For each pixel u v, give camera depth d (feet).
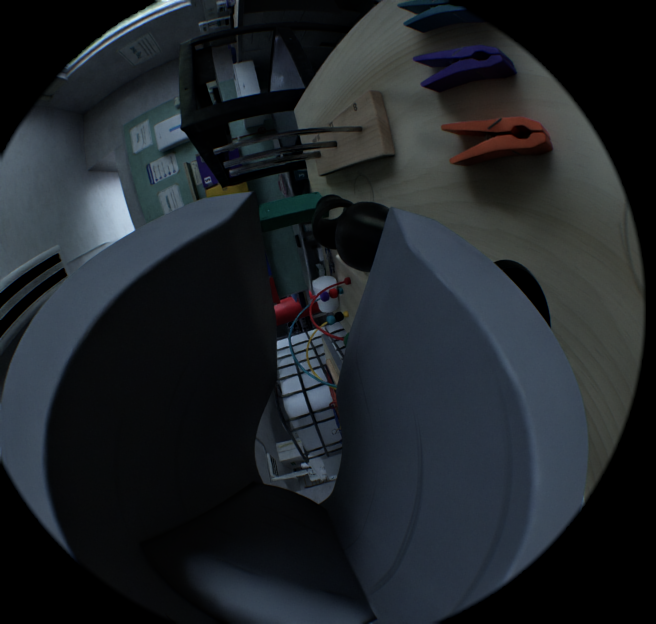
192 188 4.444
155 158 3.862
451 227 0.517
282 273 6.754
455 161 0.335
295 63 1.122
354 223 0.684
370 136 0.609
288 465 18.545
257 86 2.917
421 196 0.590
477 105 0.203
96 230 3.995
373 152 0.647
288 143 2.699
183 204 4.858
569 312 0.187
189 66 0.883
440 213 0.539
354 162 0.812
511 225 0.306
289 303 12.332
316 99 0.903
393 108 0.469
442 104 0.295
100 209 4.109
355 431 0.176
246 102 1.219
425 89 0.302
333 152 0.955
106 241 4.497
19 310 1.122
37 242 1.637
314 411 4.897
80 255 3.284
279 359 6.684
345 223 0.713
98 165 3.296
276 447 18.477
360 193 0.990
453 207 0.476
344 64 0.491
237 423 0.168
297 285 7.105
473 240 0.449
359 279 1.243
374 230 0.634
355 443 0.173
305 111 1.137
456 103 0.253
